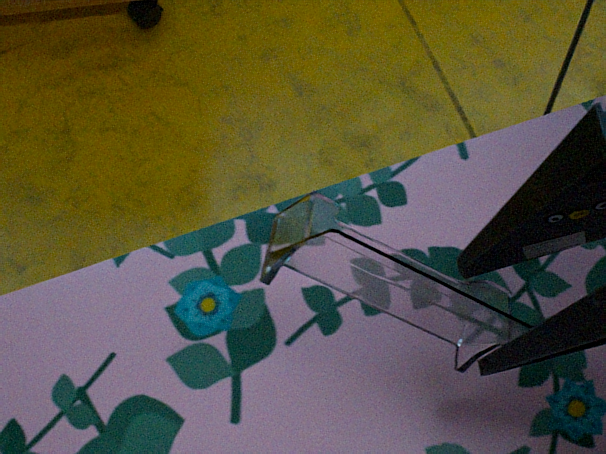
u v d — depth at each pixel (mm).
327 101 1324
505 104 1311
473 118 1302
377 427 375
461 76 1336
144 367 391
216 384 386
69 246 1233
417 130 1296
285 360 390
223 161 1285
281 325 398
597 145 265
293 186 1262
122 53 1381
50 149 1306
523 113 1303
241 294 405
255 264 411
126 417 381
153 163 1288
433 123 1300
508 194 422
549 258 407
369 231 417
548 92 1318
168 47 1382
